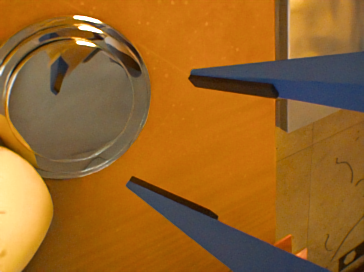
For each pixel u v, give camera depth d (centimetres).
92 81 15.8
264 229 27.8
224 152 22.8
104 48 15.5
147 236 22.5
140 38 17.4
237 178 24.3
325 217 195.8
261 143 24.1
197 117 20.8
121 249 21.9
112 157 18.3
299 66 9.9
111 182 19.8
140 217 21.6
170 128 20.2
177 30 18.2
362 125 179.5
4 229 12.1
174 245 23.9
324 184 183.5
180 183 22.1
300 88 9.9
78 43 14.9
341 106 9.7
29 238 13.0
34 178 13.9
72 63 15.1
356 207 207.1
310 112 48.5
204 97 20.5
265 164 25.0
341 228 208.1
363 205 209.9
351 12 45.0
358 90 8.7
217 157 22.7
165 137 20.3
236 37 20.0
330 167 180.4
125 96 16.8
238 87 11.2
